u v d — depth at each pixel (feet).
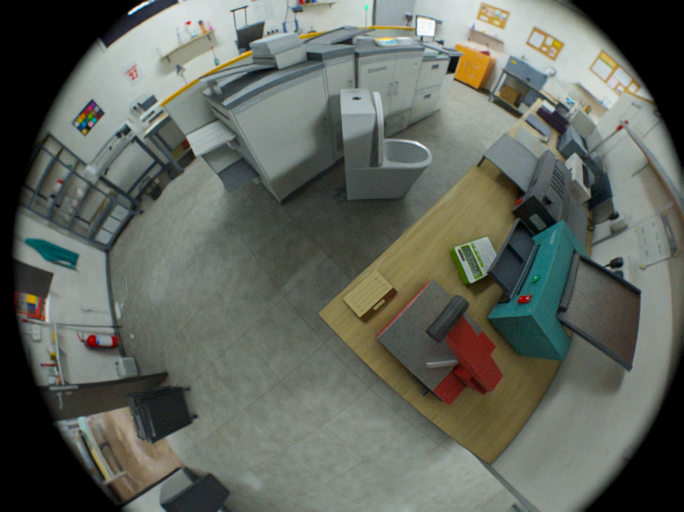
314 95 2.830
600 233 1.413
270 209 5.036
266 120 2.643
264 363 3.792
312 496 2.539
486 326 1.313
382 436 3.226
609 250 1.136
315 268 4.486
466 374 0.940
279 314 4.156
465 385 1.046
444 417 1.096
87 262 3.294
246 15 2.702
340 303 1.404
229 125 2.712
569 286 0.834
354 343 1.312
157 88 3.141
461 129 6.328
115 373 2.629
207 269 4.512
